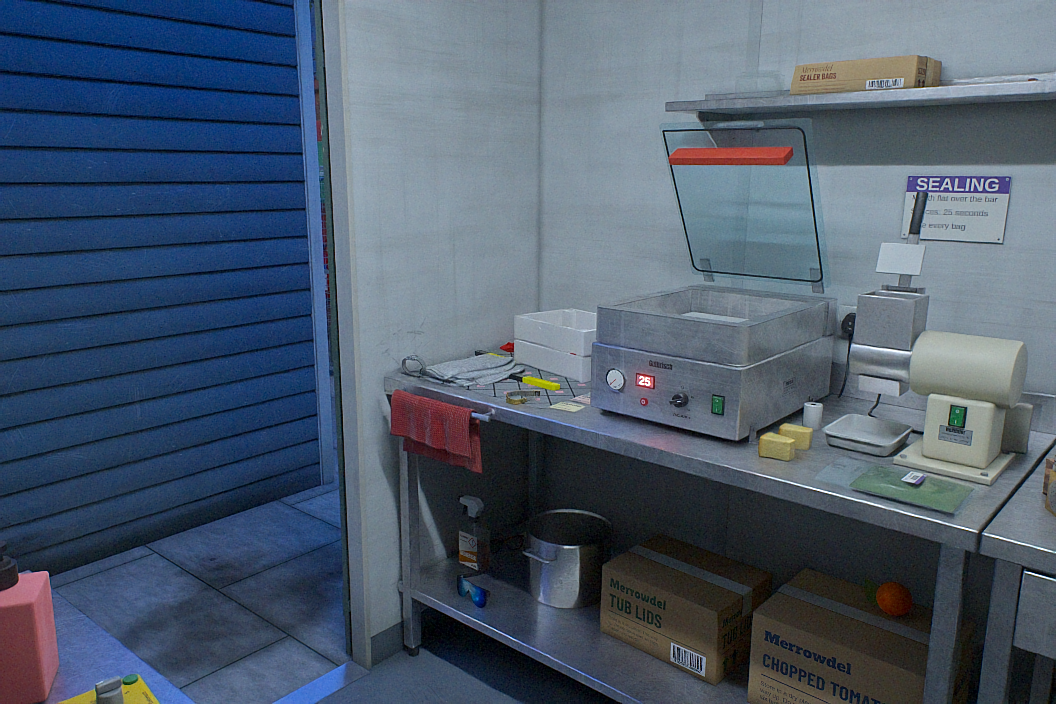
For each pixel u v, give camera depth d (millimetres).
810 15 2149
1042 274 1914
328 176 2275
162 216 3233
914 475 1601
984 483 1636
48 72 2866
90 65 2960
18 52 2794
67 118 2930
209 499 3565
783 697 1961
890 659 1796
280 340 3700
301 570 3165
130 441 3267
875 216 2126
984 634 2130
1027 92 1689
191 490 3492
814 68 1967
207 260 3388
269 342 3660
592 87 2612
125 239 3135
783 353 1939
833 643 1856
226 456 3589
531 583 2494
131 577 3117
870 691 1819
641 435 1910
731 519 2548
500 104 2613
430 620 2732
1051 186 1876
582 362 2339
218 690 2459
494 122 2605
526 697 2424
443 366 2400
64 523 3132
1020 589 1438
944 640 1529
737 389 1801
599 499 2877
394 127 2314
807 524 2388
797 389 2032
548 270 2852
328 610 2887
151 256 3217
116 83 3040
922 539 2187
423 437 2258
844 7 2093
